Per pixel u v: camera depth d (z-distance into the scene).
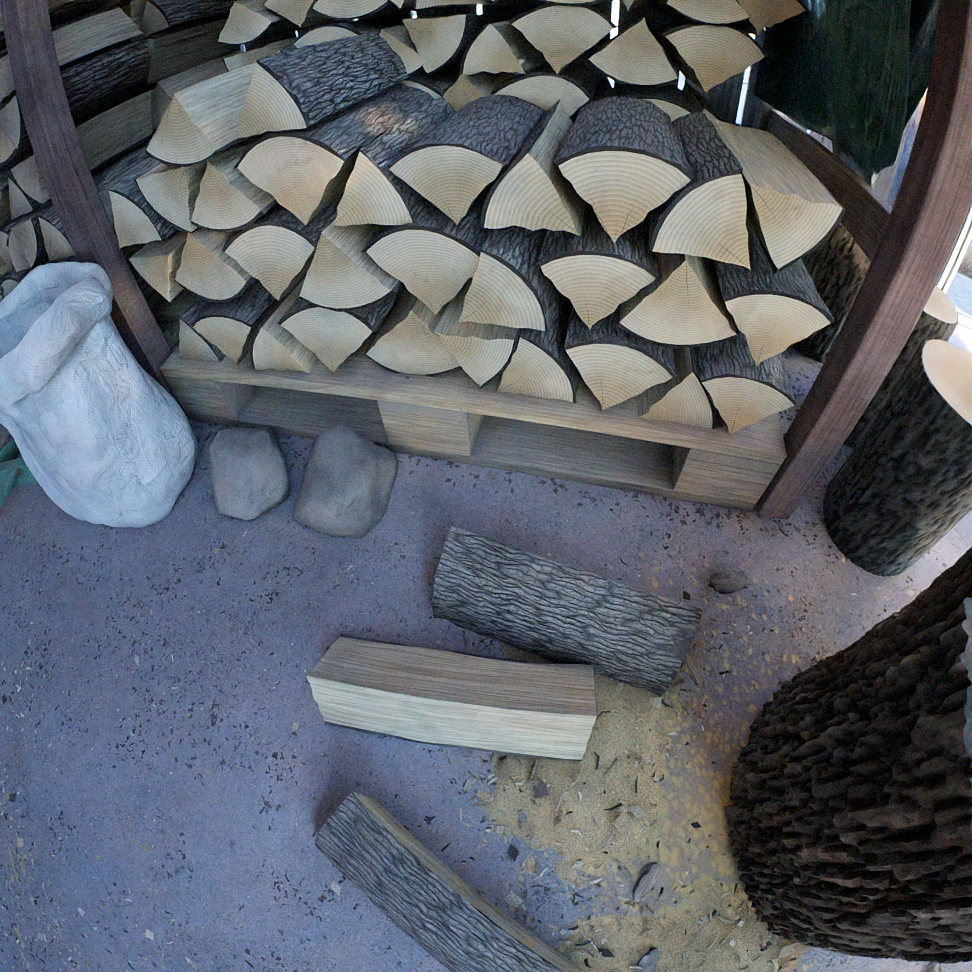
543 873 0.451
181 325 0.742
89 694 0.560
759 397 0.585
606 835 0.472
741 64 0.538
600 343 0.595
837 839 0.264
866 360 0.472
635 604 0.553
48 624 0.625
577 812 0.491
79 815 0.440
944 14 0.170
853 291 0.823
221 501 0.705
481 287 0.564
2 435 0.915
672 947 0.375
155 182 0.518
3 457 0.822
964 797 0.157
